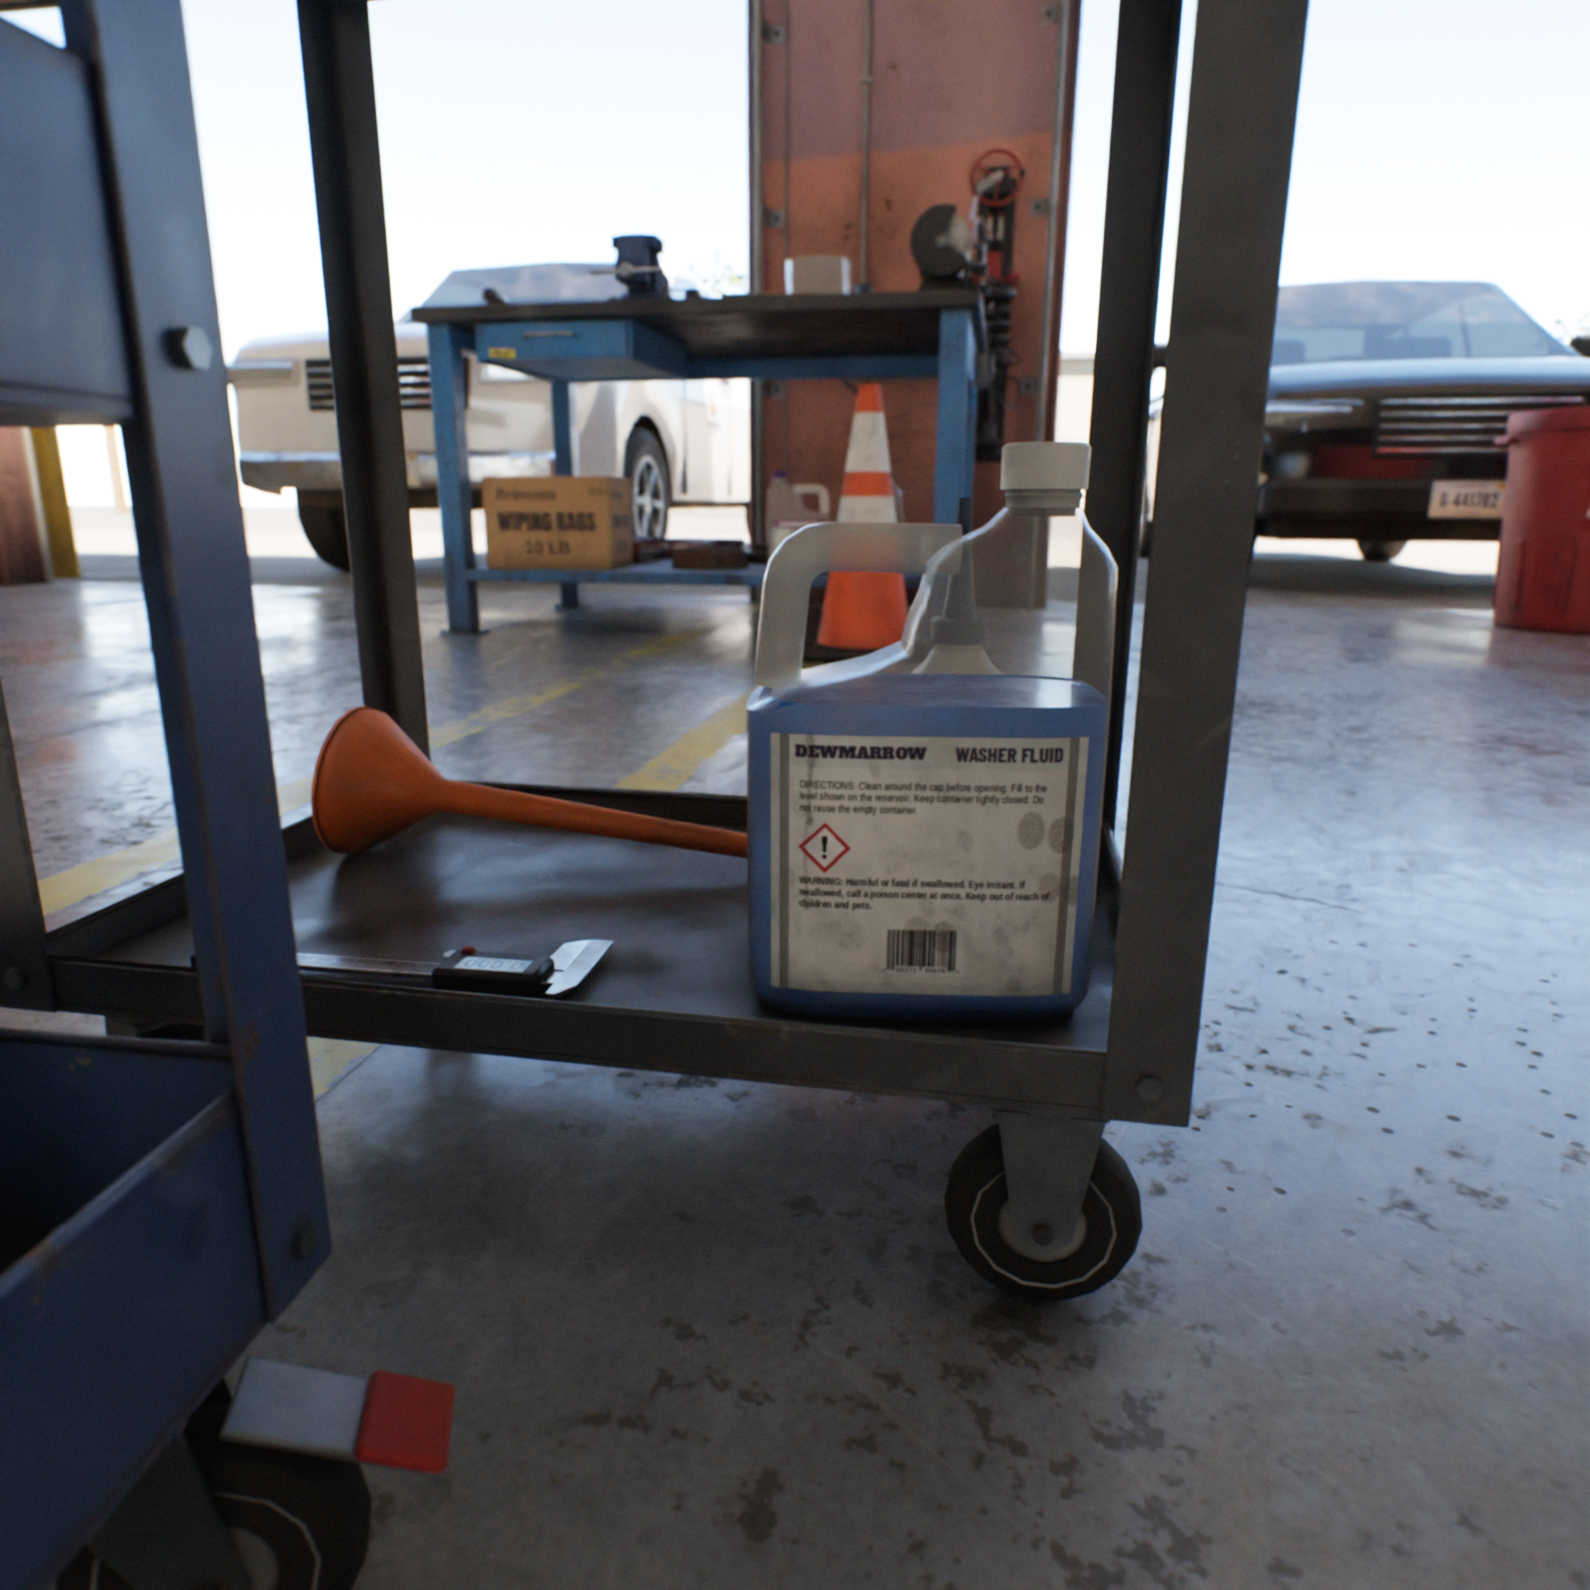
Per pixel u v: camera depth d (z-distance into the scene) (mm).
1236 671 438
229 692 335
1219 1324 556
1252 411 413
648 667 2765
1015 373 4199
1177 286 408
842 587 2902
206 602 323
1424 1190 666
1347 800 1545
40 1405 276
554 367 3415
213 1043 384
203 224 315
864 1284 583
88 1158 405
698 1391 513
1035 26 3902
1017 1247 559
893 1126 732
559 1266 596
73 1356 287
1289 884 1202
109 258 284
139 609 4182
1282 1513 452
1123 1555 434
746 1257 604
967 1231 561
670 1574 425
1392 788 1612
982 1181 553
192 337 306
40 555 5447
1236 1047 840
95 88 278
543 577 3348
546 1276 588
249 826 347
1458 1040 853
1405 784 1636
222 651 331
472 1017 550
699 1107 754
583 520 3392
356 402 900
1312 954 1015
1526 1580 424
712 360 3980
